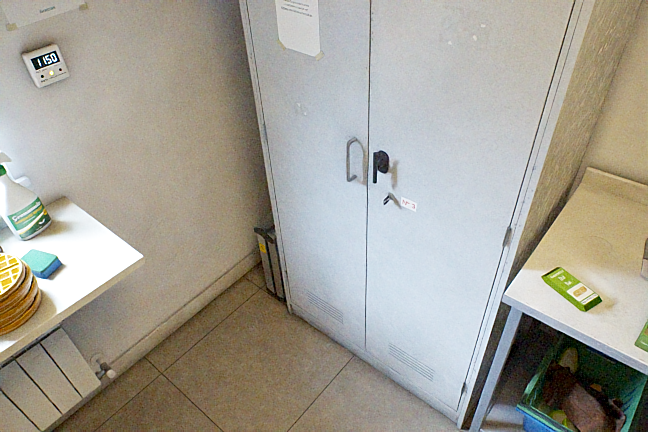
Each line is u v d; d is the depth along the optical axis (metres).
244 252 2.398
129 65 1.530
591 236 1.279
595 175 1.408
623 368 1.608
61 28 1.331
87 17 1.373
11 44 1.254
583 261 1.213
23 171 1.407
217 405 1.920
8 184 1.288
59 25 1.324
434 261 1.377
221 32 1.755
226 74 1.852
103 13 1.403
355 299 1.785
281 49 1.315
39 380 1.597
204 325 2.221
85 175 1.564
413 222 1.346
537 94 0.919
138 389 1.991
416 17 0.997
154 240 1.906
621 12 0.982
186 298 2.197
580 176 1.473
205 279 2.247
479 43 0.939
